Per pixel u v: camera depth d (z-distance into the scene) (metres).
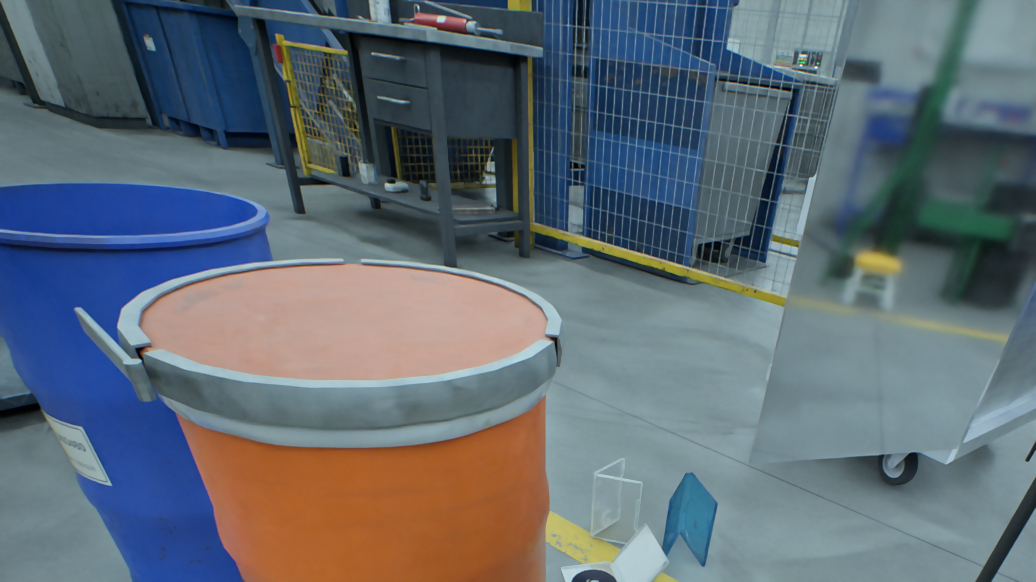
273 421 0.492
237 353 0.538
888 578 1.449
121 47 5.141
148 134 5.288
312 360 0.544
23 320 0.810
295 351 0.555
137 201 1.017
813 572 1.434
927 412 1.429
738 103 3.045
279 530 0.586
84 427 0.903
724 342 2.660
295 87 4.209
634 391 2.140
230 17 4.796
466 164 4.832
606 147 3.262
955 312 1.278
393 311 0.665
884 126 1.001
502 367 0.550
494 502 0.646
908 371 1.335
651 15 3.252
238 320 0.597
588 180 3.414
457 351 0.597
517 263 3.305
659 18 3.302
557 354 0.667
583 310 2.792
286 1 4.096
